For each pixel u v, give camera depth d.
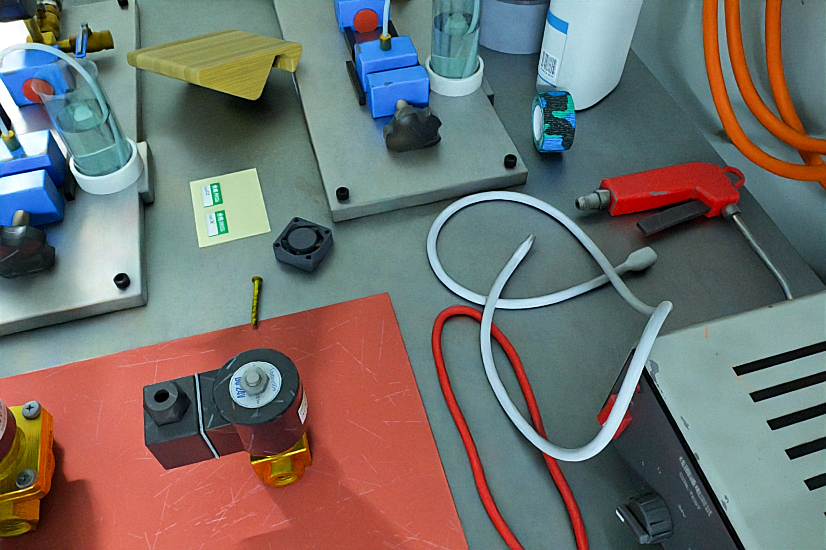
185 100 0.595
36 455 0.346
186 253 0.485
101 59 0.610
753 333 0.334
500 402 0.407
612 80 0.585
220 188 0.525
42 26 0.602
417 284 0.468
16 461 0.343
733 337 0.333
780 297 0.461
